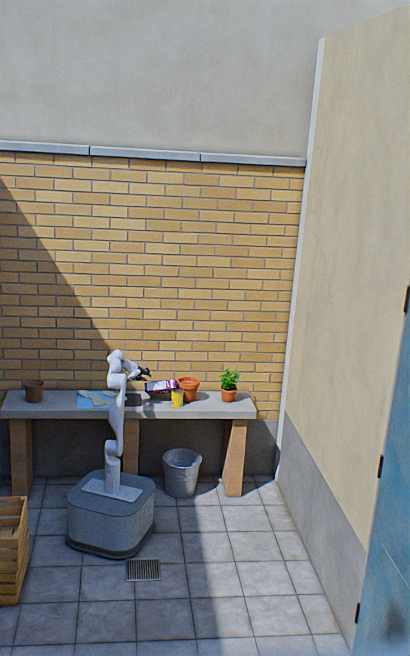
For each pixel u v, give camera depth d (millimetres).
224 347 4557
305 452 4101
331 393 3626
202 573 3798
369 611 3060
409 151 2719
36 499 4427
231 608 3538
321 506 3770
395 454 2807
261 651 3260
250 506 4495
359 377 3216
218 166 4164
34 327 4355
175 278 4358
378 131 3049
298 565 3921
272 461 4882
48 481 4652
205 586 3693
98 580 3689
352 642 3258
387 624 2850
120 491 3999
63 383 4499
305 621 3478
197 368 4580
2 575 3387
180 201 4204
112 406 3834
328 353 3689
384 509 2911
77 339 4415
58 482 4647
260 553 4008
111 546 3839
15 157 4010
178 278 4360
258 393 4696
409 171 2714
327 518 3662
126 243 4248
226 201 4238
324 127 3856
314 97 4070
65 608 3464
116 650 3210
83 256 4242
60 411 4195
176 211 4221
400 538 2745
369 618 3058
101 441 4668
